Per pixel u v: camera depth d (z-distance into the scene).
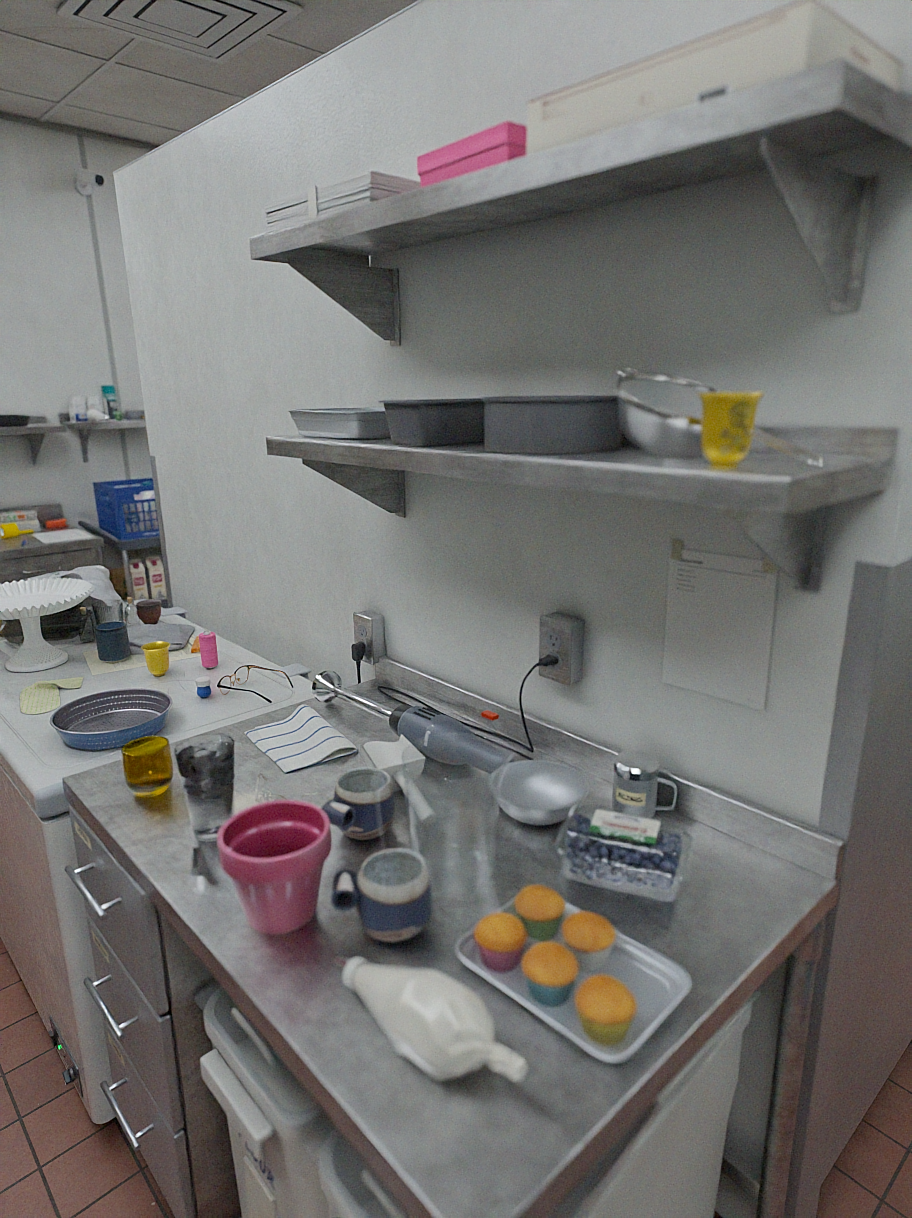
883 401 0.923
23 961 1.939
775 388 1.013
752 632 1.103
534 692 1.462
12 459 3.796
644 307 1.130
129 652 2.084
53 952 1.599
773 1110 1.173
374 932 0.939
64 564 3.489
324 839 0.961
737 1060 1.134
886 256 0.892
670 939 0.961
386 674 1.786
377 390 1.633
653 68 0.792
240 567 2.285
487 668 1.549
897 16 0.844
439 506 1.559
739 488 0.794
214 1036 1.169
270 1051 1.073
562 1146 0.705
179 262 2.179
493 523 1.453
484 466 1.062
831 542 0.999
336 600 1.923
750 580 1.090
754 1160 1.298
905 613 1.028
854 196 0.884
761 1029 1.233
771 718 1.111
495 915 0.931
